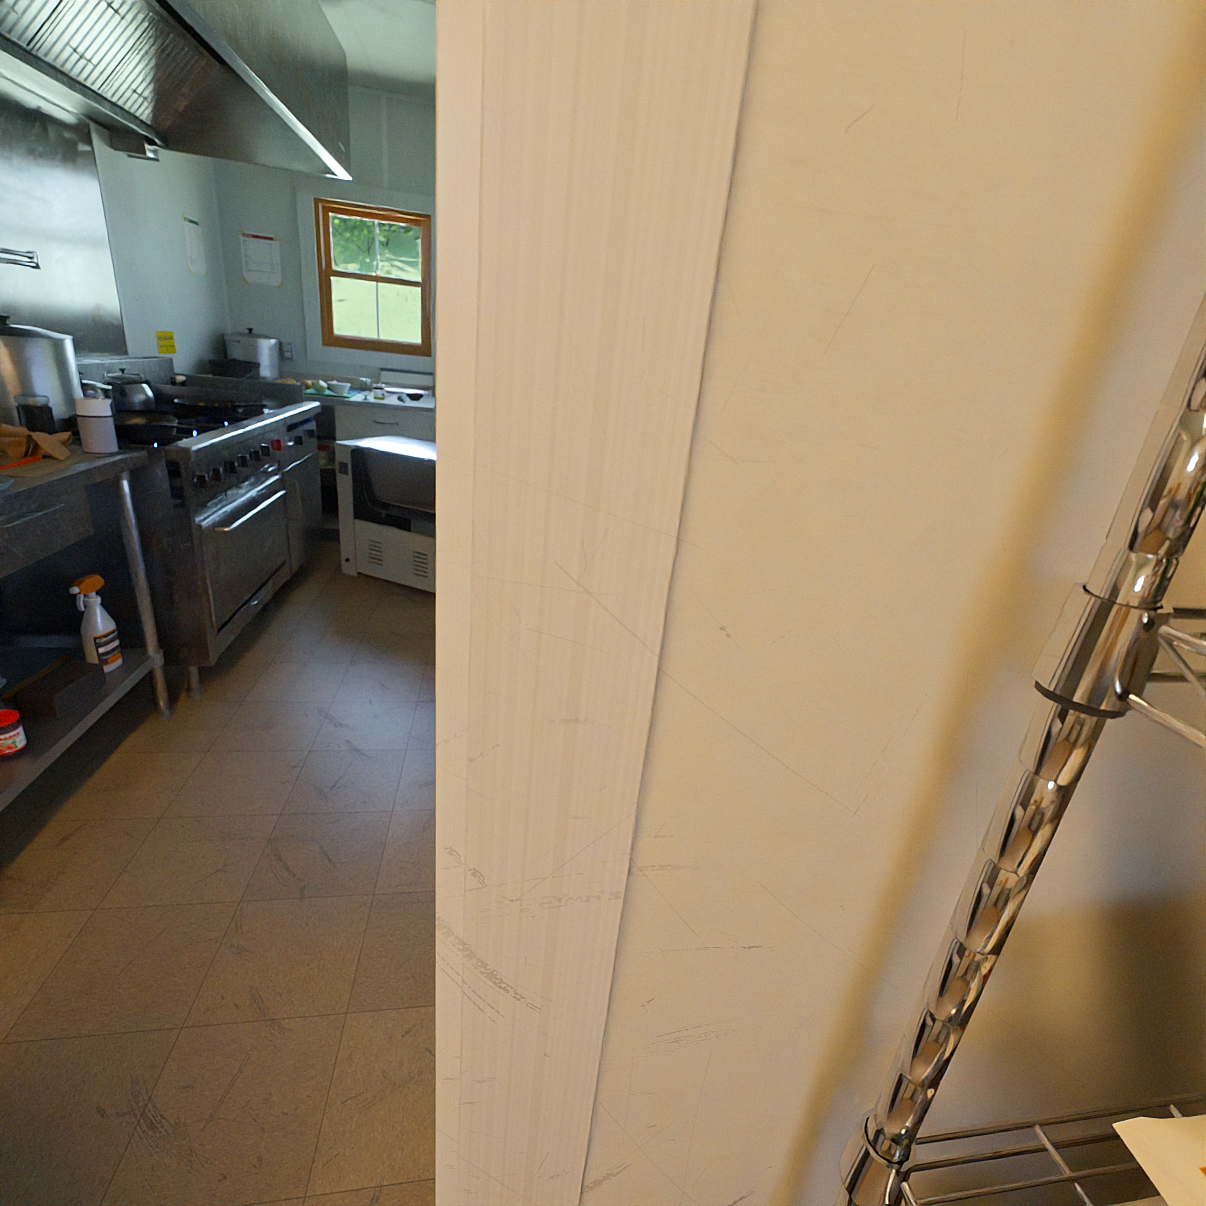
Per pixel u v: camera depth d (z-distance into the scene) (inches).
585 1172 19.04
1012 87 9.78
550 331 9.42
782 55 9.12
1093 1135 16.54
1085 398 12.01
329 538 158.85
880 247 10.35
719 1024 17.41
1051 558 13.30
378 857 66.29
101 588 80.51
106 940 54.59
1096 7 9.55
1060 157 10.28
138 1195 39.31
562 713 11.99
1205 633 8.70
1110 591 9.49
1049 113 10.01
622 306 9.45
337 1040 49.01
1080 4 9.50
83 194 101.33
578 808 12.92
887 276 10.54
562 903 13.85
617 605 11.32
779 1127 19.90
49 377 73.80
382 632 114.97
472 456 10.52
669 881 15.01
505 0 7.88
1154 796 16.82
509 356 9.45
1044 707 10.52
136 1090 44.50
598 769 12.63
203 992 51.34
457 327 9.75
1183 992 20.89
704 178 8.99
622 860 13.67
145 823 67.22
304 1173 41.19
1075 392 11.93
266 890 61.04
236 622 94.51
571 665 11.63
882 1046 19.14
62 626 81.49
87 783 71.79
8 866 60.47
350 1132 43.54
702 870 15.06
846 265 10.36
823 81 9.32
